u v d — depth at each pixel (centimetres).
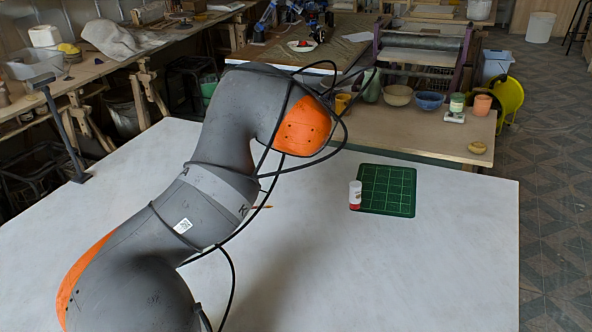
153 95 323.7
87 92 280.4
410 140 181.2
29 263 125.4
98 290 57.9
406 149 176.4
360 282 113.8
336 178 155.7
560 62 483.2
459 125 190.6
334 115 80.4
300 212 139.9
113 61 294.6
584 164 308.1
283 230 132.8
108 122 396.4
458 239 126.0
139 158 174.0
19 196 263.6
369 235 129.2
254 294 111.9
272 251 125.2
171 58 460.9
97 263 61.5
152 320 56.7
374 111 206.5
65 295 61.1
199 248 70.1
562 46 529.5
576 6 532.2
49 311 110.2
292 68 291.3
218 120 70.1
